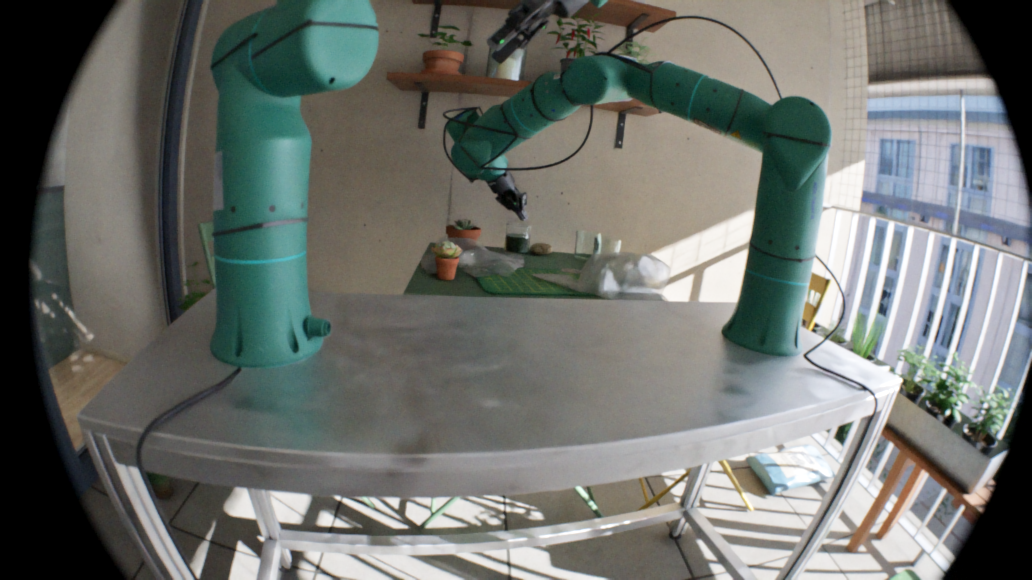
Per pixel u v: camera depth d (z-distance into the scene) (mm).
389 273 1553
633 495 1354
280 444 322
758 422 457
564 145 1493
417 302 742
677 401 490
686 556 1068
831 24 1421
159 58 1199
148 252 1414
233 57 367
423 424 397
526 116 912
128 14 1088
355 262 1530
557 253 1497
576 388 505
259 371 432
